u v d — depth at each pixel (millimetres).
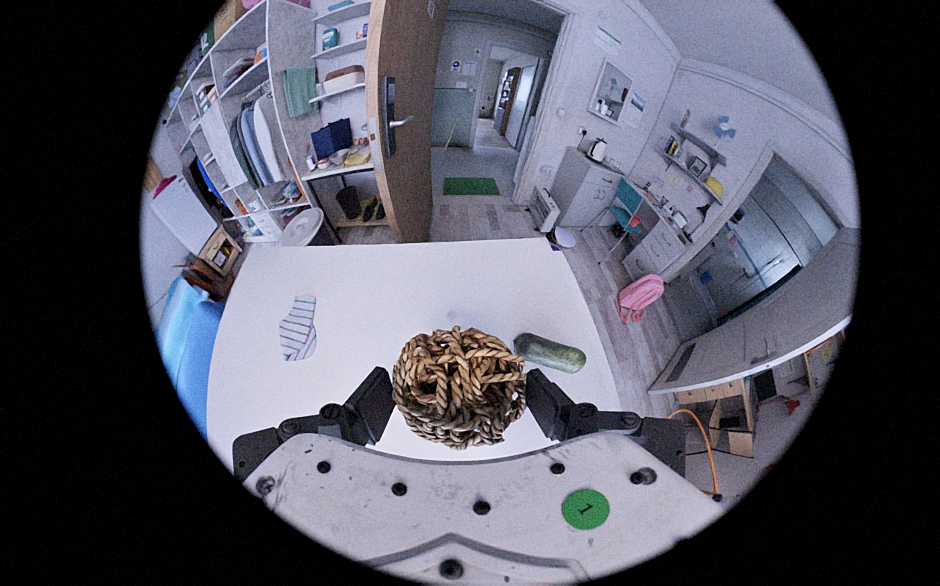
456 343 79
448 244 394
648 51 515
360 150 856
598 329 1060
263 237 620
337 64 373
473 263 373
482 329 278
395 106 385
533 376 71
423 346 80
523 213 1845
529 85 2338
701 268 1882
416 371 62
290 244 476
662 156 1260
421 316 268
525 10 827
